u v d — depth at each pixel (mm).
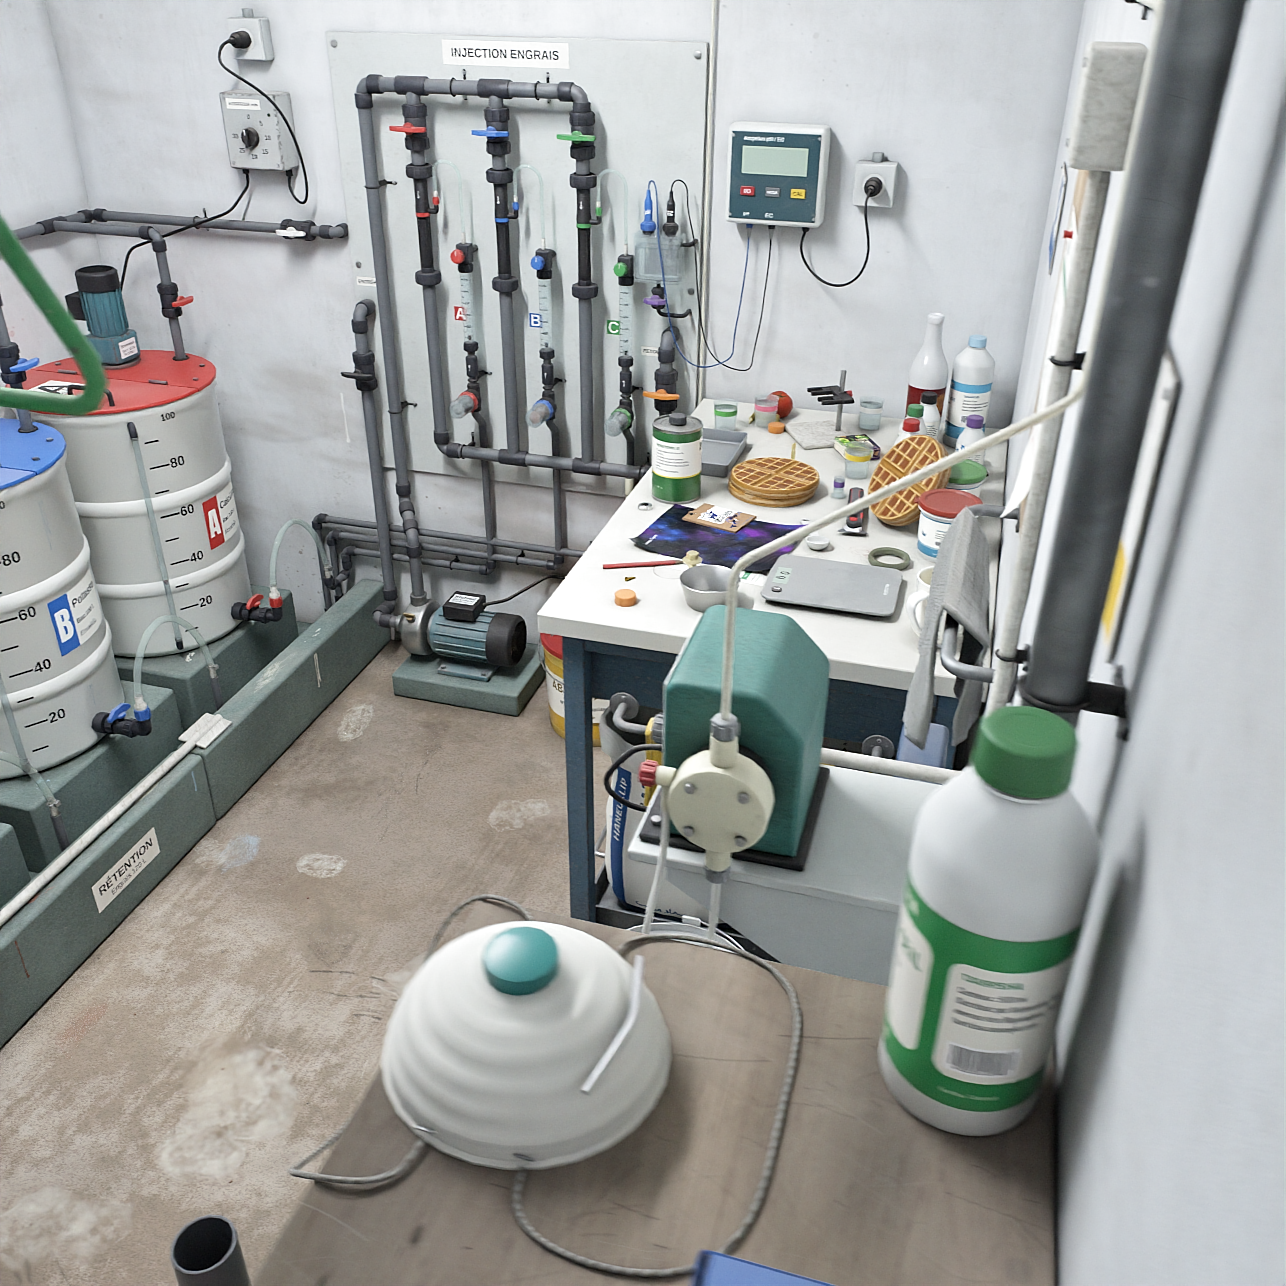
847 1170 501
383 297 2899
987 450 2579
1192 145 403
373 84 2646
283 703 2987
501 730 3128
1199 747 370
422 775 2955
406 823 2793
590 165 2679
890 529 2221
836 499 2341
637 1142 512
